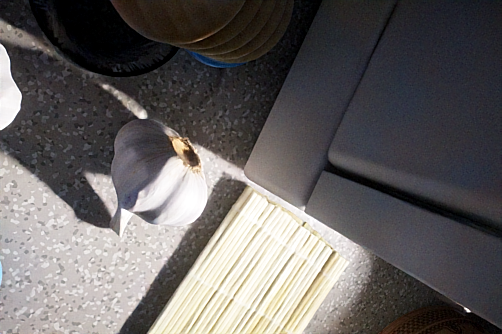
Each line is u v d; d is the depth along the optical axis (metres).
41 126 0.224
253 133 0.281
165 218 0.211
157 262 0.270
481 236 0.124
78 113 0.231
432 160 0.147
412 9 0.187
